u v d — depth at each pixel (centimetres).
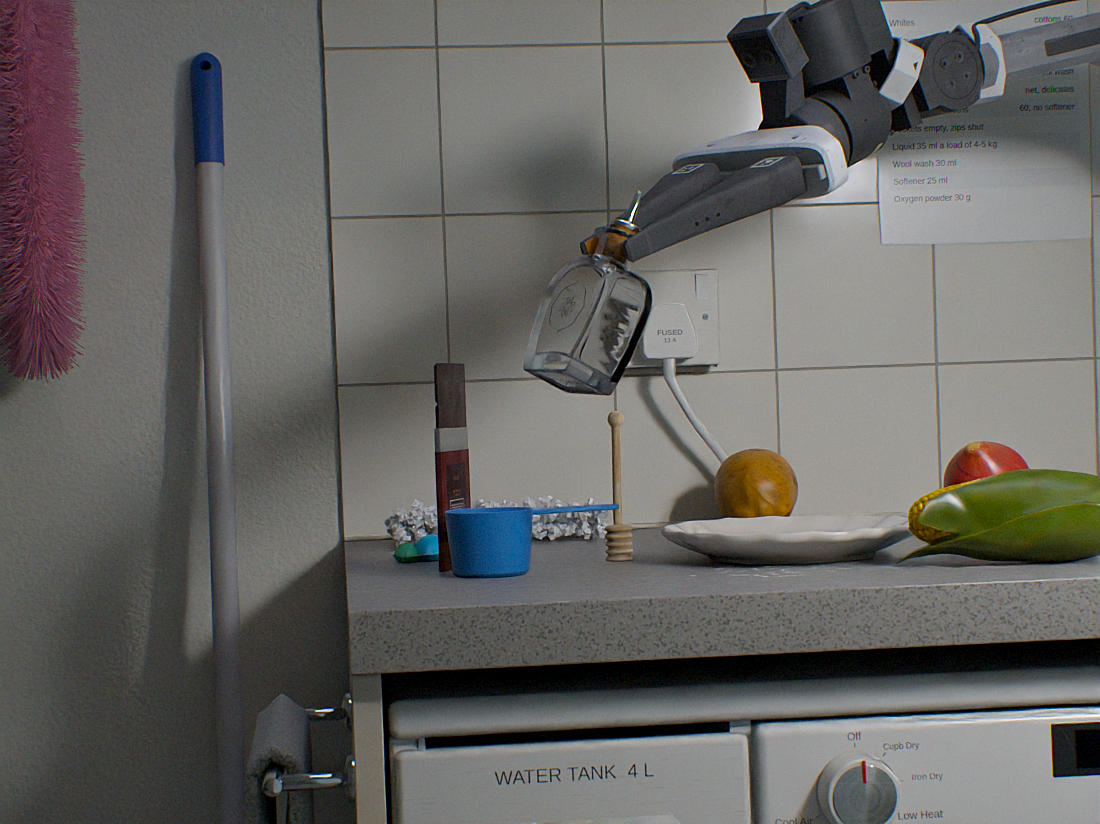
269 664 177.9
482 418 178.8
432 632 117.3
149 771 177.0
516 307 178.9
